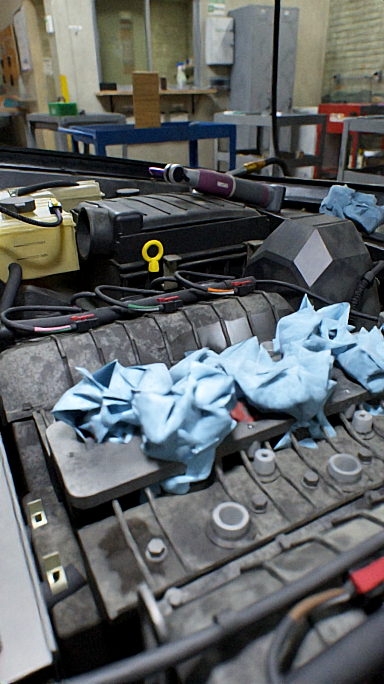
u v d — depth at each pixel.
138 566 0.301
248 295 0.608
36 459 0.460
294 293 0.607
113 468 0.341
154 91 2.413
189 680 0.220
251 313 0.580
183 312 0.556
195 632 0.211
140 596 0.240
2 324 0.503
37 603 0.253
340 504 0.345
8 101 6.106
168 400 0.332
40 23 7.407
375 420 0.434
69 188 0.932
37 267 0.735
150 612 0.226
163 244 0.710
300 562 0.264
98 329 0.529
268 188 0.984
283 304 0.603
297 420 0.393
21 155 0.983
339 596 0.233
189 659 0.206
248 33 4.887
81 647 0.335
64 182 0.935
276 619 0.232
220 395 0.357
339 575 0.240
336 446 0.397
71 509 0.334
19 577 0.267
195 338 0.543
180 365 0.405
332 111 5.140
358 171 2.906
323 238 0.592
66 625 0.326
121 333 0.521
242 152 4.033
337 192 0.791
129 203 0.804
